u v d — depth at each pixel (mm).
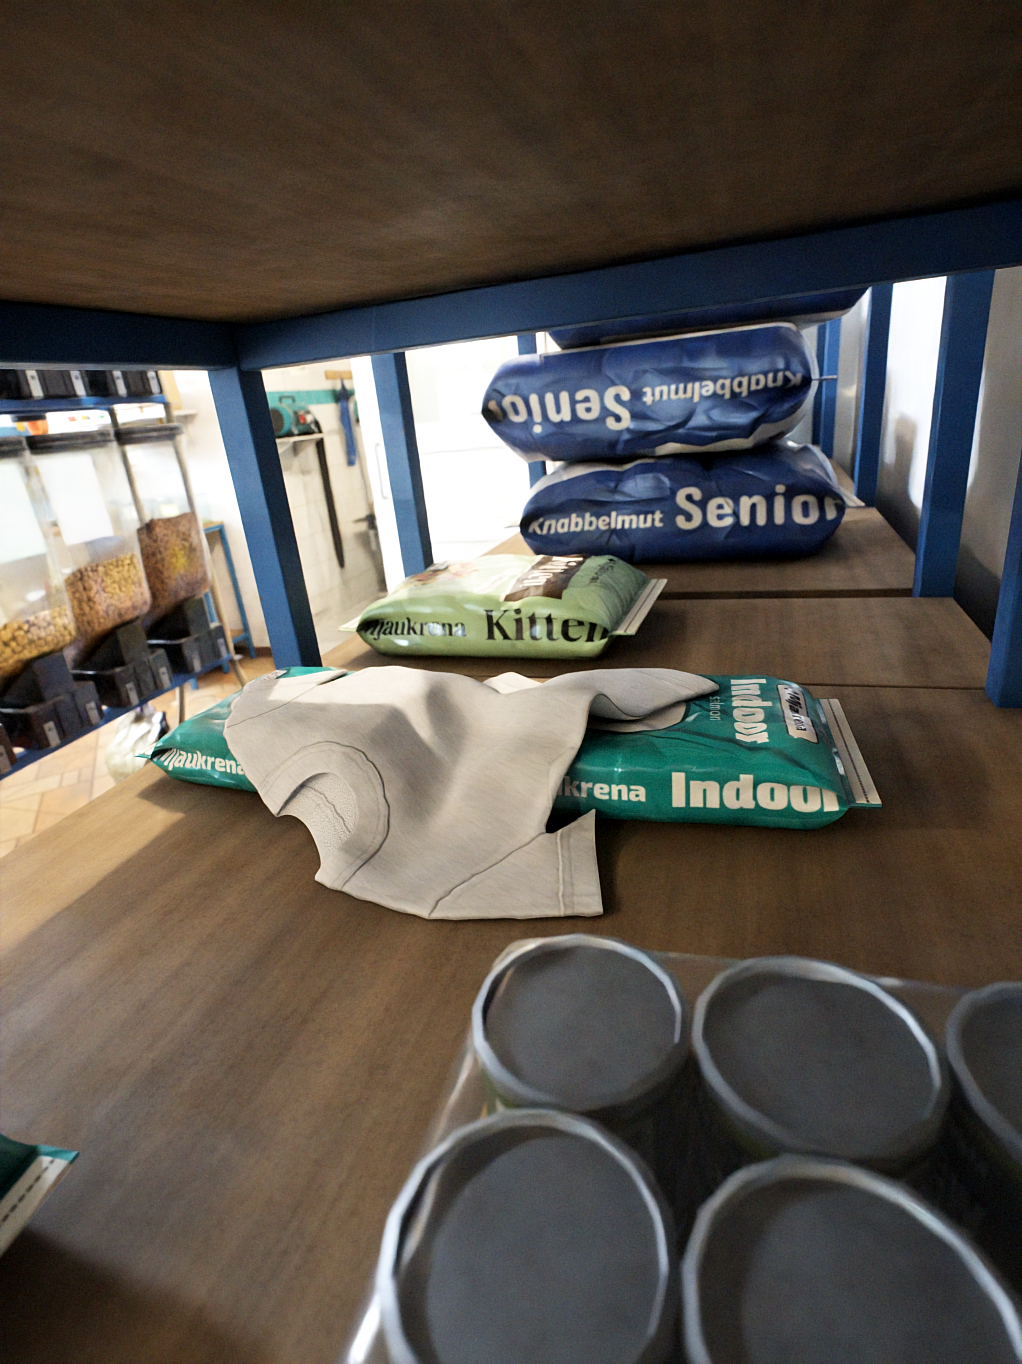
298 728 555
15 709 1536
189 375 3772
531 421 1183
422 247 466
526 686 744
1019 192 491
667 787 472
